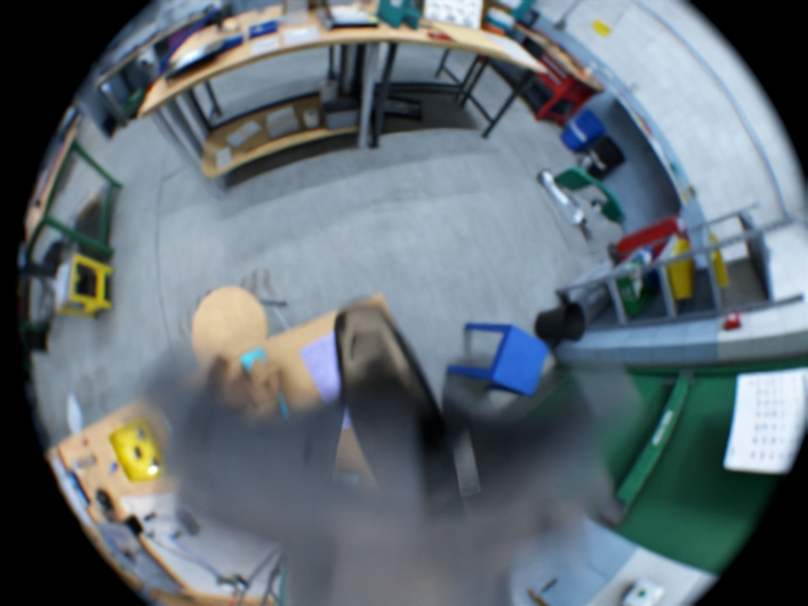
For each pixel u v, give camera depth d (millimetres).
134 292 810
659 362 796
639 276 1188
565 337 1315
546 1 1011
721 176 749
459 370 1215
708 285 795
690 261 868
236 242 1108
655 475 367
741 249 646
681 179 1259
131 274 806
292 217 1228
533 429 51
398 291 1342
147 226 878
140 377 757
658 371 776
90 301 470
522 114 2085
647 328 997
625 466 496
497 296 1523
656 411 603
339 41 537
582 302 1619
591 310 1644
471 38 749
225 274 1068
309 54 1451
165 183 943
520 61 866
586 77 1403
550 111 2058
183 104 980
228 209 1109
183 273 973
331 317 395
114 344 684
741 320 372
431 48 1964
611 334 1239
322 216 1281
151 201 893
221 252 1072
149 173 876
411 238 1415
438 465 119
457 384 1355
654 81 854
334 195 1319
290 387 356
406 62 1756
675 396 532
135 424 211
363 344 142
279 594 92
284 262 1183
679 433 420
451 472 121
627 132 1594
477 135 1758
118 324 722
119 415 194
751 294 368
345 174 1359
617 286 1219
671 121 997
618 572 135
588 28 978
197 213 1034
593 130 1778
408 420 121
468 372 1127
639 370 898
